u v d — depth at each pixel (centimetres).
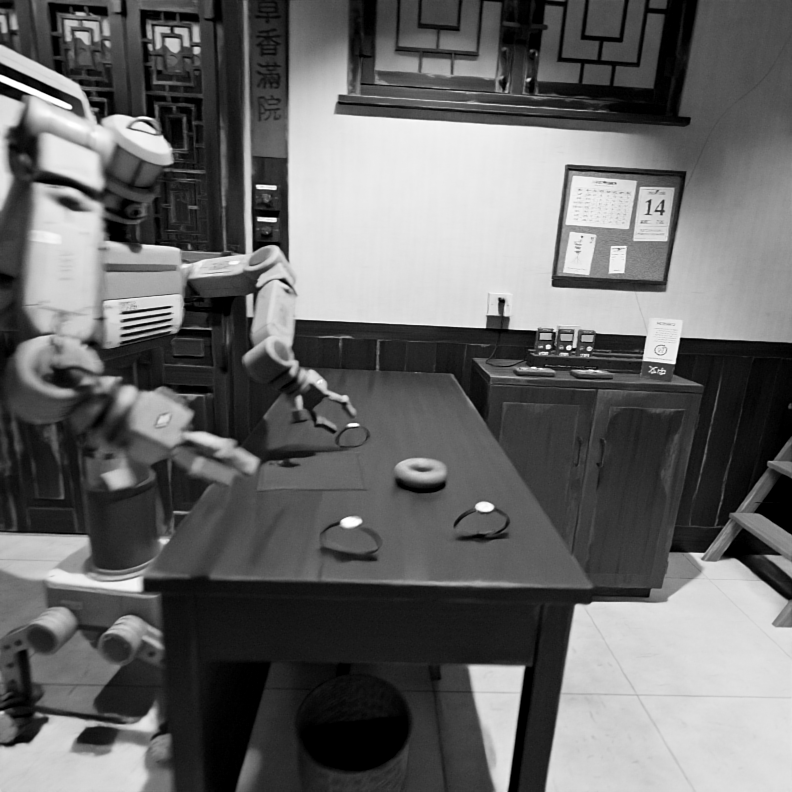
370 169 185.5
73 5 169.8
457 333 201.5
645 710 144.5
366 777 95.8
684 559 224.0
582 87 181.5
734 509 225.0
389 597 67.6
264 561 70.3
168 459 210.3
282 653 71.8
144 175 104.5
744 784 124.6
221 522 80.0
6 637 123.5
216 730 90.5
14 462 208.6
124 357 117.1
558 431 172.1
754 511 225.4
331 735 119.1
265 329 102.8
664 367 173.0
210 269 131.9
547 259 195.4
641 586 188.7
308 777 100.1
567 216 190.4
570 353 185.5
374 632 71.4
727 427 215.0
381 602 70.2
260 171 184.3
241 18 172.4
